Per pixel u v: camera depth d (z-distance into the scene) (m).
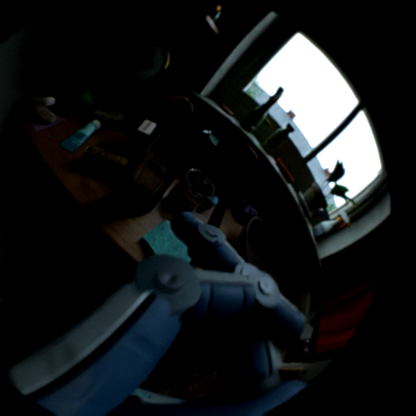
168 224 0.279
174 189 0.326
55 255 0.718
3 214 0.557
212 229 0.064
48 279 0.624
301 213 0.338
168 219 0.307
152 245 0.243
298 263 0.468
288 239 0.460
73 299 0.643
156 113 0.347
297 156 0.358
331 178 0.220
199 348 0.748
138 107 0.510
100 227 0.236
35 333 0.377
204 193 0.331
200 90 0.343
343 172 0.156
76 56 0.279
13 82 0.147
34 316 0.445
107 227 0.241
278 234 0.487
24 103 0.262
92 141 0.319
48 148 0.251
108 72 0.427
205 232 0.061
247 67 0.247
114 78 0.443
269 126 0.373
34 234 0.697
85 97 0.288
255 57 0.191
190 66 0.289
